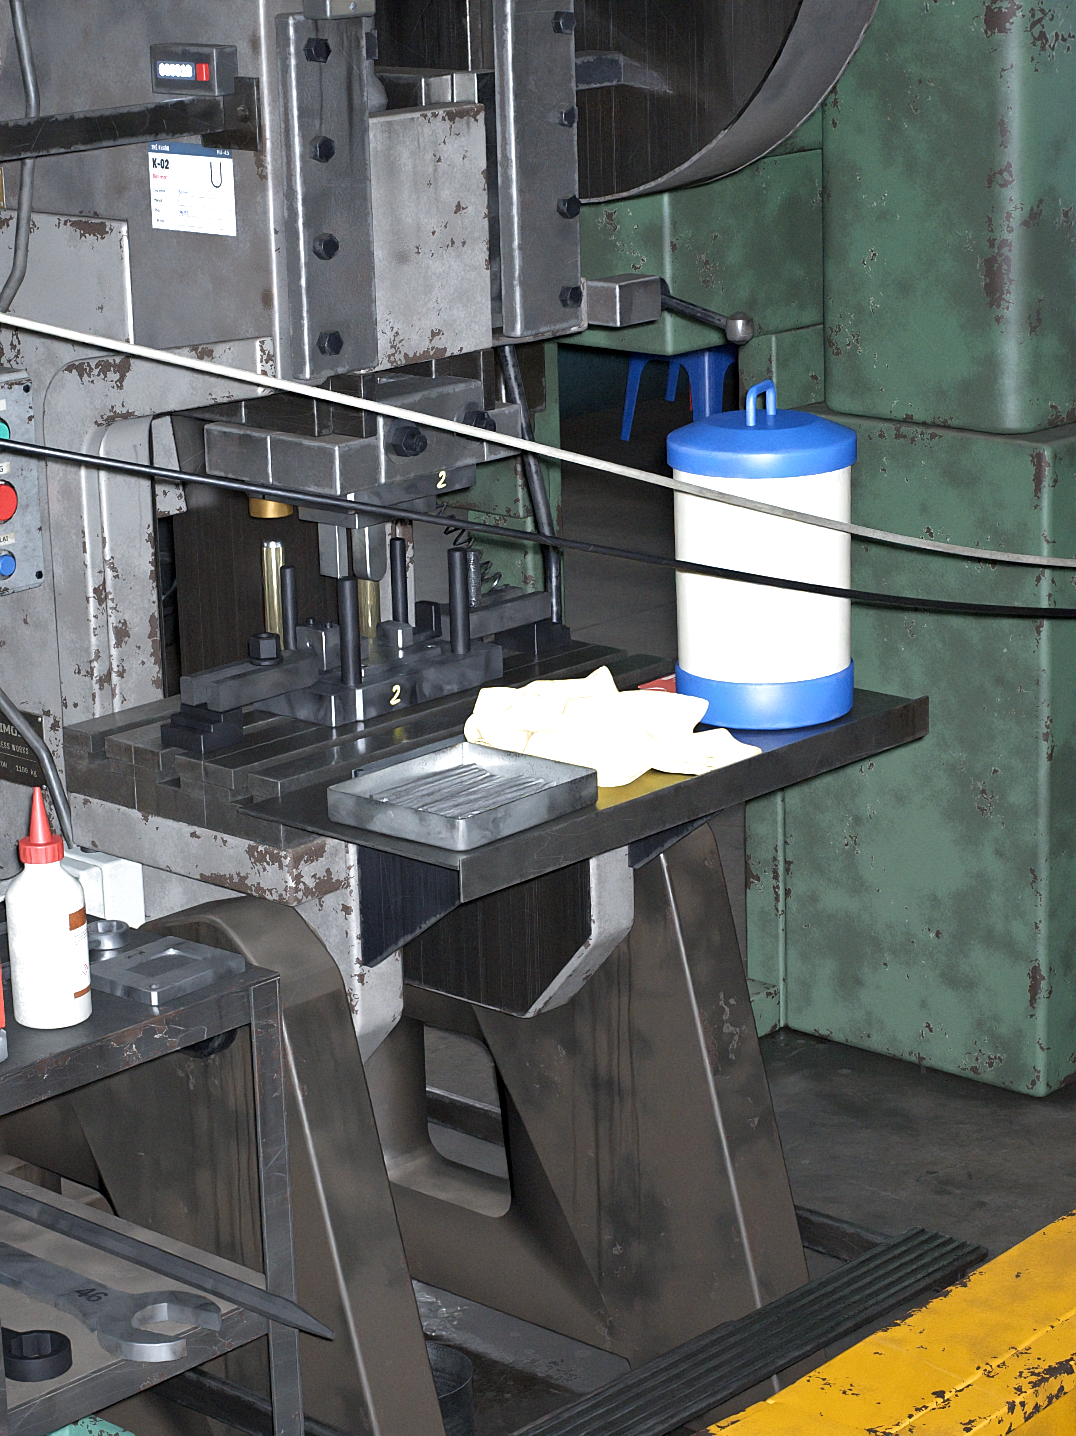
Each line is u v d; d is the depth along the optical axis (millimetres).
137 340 3006
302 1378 2993
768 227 4173
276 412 3024
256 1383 3039
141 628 3142
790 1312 3117
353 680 3073
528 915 3268
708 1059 3272
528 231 3055
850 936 4337
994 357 4011
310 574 3374
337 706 3051
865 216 4093
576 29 3178
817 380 4289
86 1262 2801
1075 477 4024
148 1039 2598
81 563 3089
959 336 4038
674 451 3020
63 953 2560
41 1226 2872
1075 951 4186
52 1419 2588
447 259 3025
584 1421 2924
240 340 2889
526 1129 3459
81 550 3085
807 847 4354
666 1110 3319
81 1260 2805
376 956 2977
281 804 2870
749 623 3014
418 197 2987
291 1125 2929
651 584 6833
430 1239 3594
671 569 6952
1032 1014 4166
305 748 2996
